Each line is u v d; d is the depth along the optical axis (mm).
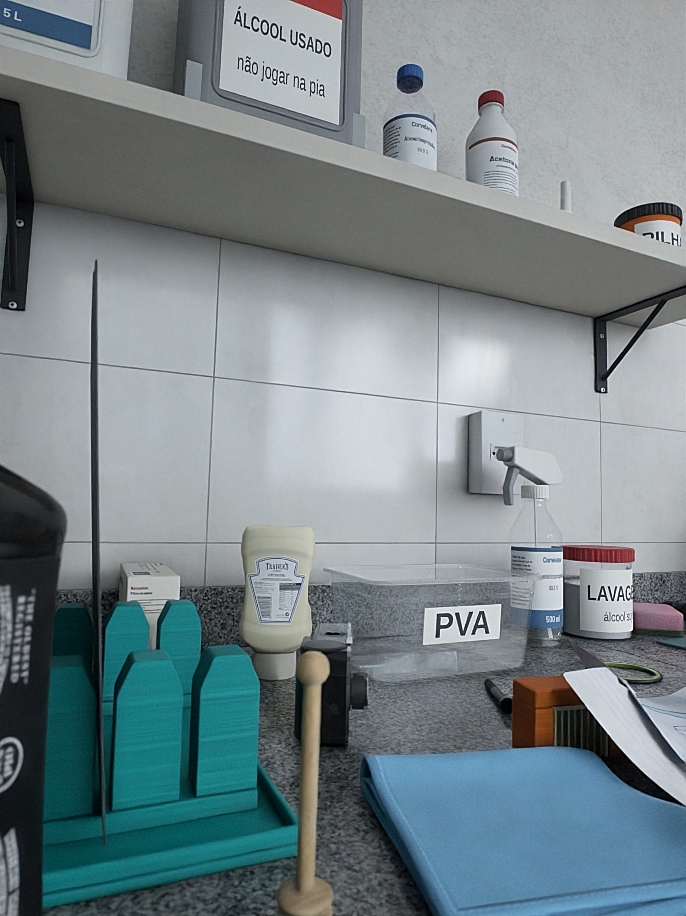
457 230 687
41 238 642
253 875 256
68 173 584
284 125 580
